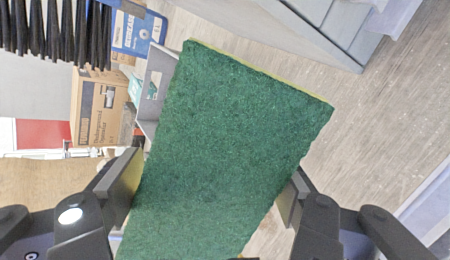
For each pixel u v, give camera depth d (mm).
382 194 300
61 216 63
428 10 266
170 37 828
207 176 89
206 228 101
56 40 155
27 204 1157
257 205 95
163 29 836
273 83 73
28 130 4919
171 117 78
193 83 73
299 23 187
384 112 300
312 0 181
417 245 63
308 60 388
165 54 659
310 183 95
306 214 71
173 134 81
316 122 79
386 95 298
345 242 74
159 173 88
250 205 95
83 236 53
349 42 253
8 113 1334
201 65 70
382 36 296
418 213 444
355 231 72
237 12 213
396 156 289
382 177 300
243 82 73
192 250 107
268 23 203
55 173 1422
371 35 276
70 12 151
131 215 98
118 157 104
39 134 5093
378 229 67
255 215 97
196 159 85
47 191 1283
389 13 236
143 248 106
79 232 59
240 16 229
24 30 143
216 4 216
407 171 280
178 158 85
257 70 76
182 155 84
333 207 75
